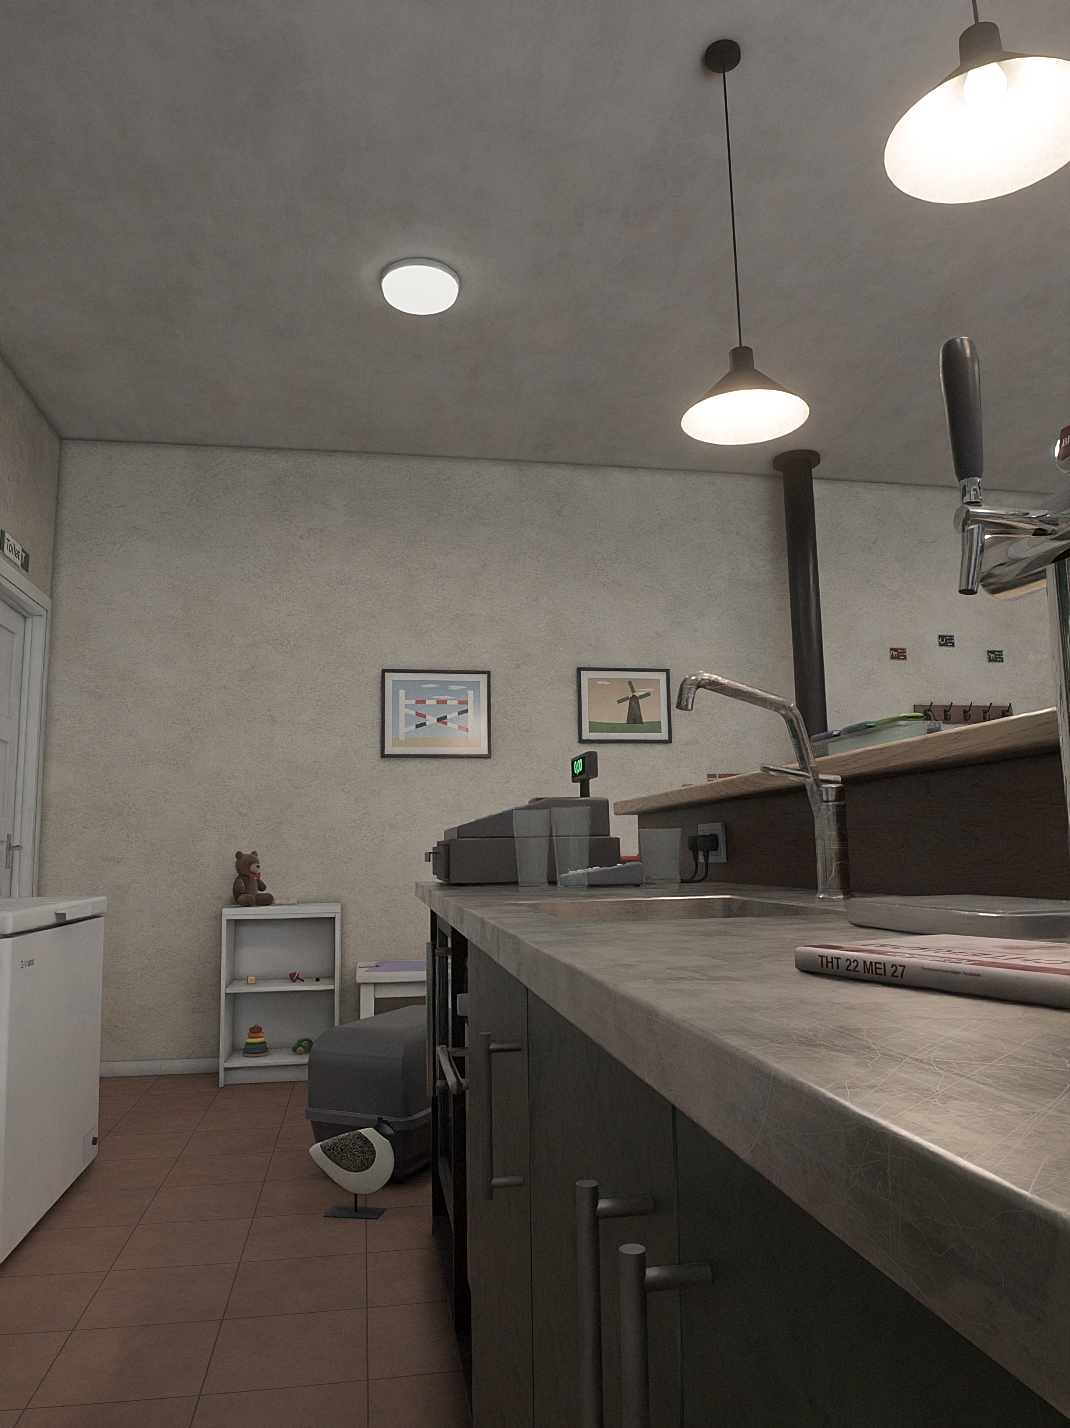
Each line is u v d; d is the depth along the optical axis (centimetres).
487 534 495.1
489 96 256.2
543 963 72.8
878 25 233.7
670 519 514.4
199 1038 437.6
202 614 464.1
